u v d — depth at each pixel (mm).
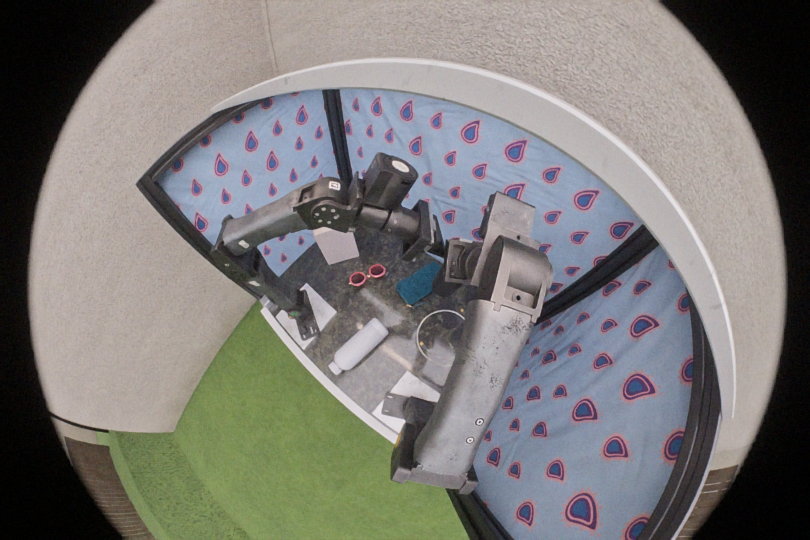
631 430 92
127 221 262
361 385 600
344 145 584
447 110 325
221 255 256
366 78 57
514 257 158
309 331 643
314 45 359
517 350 152
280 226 269
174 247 625
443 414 154
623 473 59
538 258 158
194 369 1028
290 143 448
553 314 517
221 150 283
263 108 298
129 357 369
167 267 618
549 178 305
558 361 364
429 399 575
